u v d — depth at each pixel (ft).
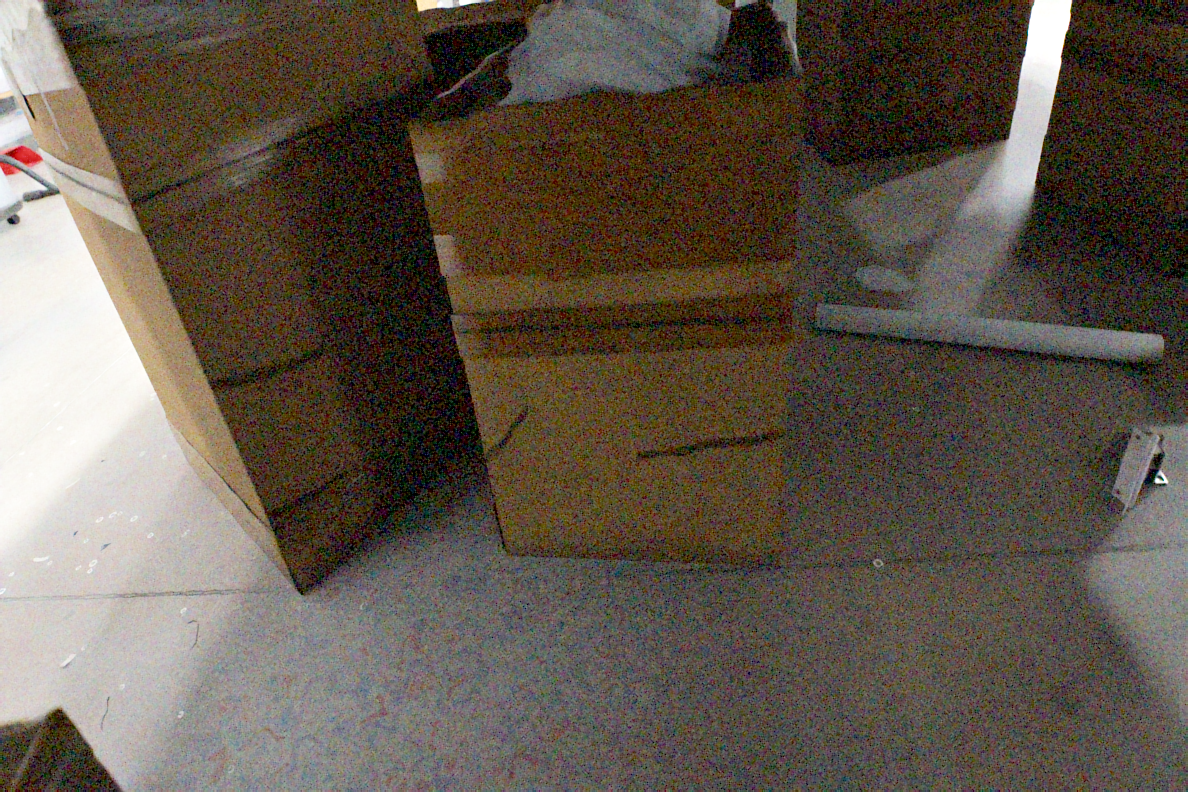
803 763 2.065
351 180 2.679
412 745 2.307
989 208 4.918
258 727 2.449
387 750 2.306
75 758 1.343
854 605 2.475
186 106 2.139
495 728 2.311
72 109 2.072
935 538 2.655
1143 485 2.696
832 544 2.712
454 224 2.186
